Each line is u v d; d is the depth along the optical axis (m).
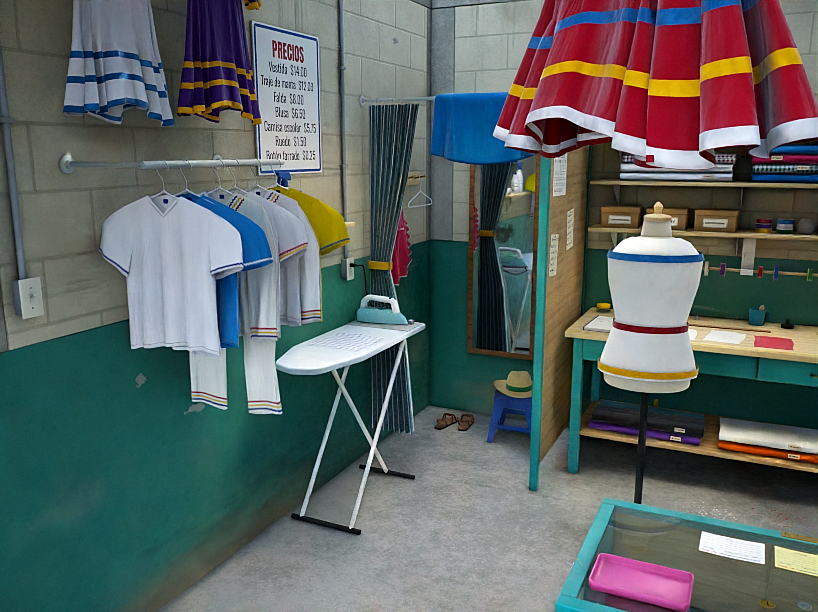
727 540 1.645
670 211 3.944
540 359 3.629
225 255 2.123
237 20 2.672
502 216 4.548
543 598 2.872
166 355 2.716
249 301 2.447
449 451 4.283
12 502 2.187
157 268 2.283
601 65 0.911
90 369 2.405
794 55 0.678
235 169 2.977
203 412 2.932
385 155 3.852
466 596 2.886
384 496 3.725
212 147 2.842
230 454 3.113
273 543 3.278
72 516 2.392
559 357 4.018
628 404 4.226
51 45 2.169
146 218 2.240
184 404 2.827
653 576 1.503
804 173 3.655
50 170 2.204
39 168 2.170
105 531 2.525
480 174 4.558
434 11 4.512
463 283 4.772
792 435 3.634
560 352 4.029
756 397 4.131
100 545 2.510
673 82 0.775
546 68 0.976
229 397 3.073
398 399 4.059
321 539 3.312
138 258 2.304
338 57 3.607
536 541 3.292
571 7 0.952
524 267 4.549
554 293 3.786
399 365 4.052
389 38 4.067
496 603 2.841
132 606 2.673
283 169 3.254
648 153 0.787
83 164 2.209
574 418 3.926
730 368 3.537
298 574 3.037
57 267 2.256
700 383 4.248
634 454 4.238
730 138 0.694
